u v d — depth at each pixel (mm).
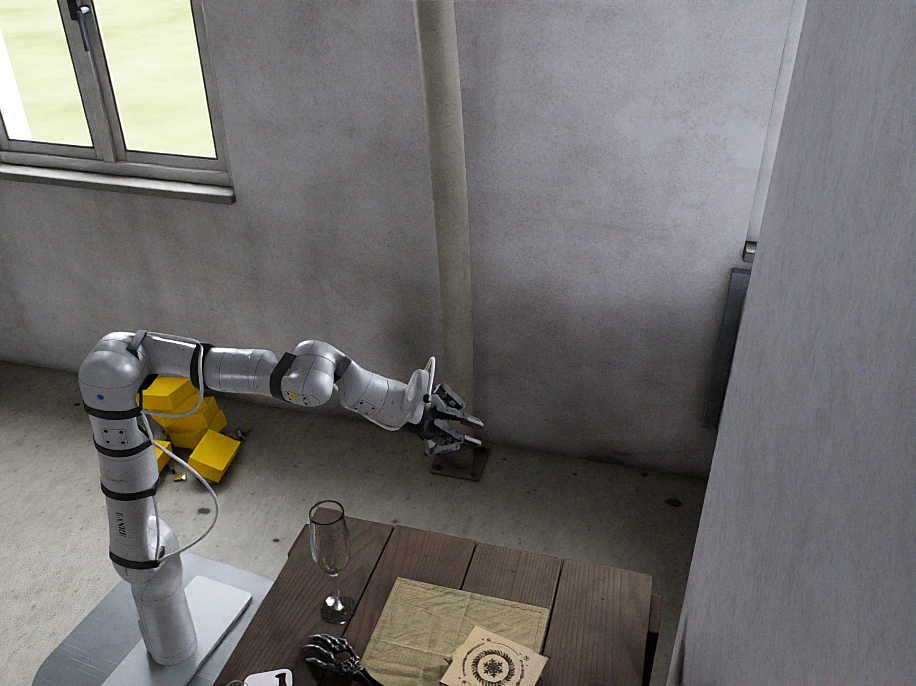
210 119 2449
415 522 2423
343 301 2591
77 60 2465
